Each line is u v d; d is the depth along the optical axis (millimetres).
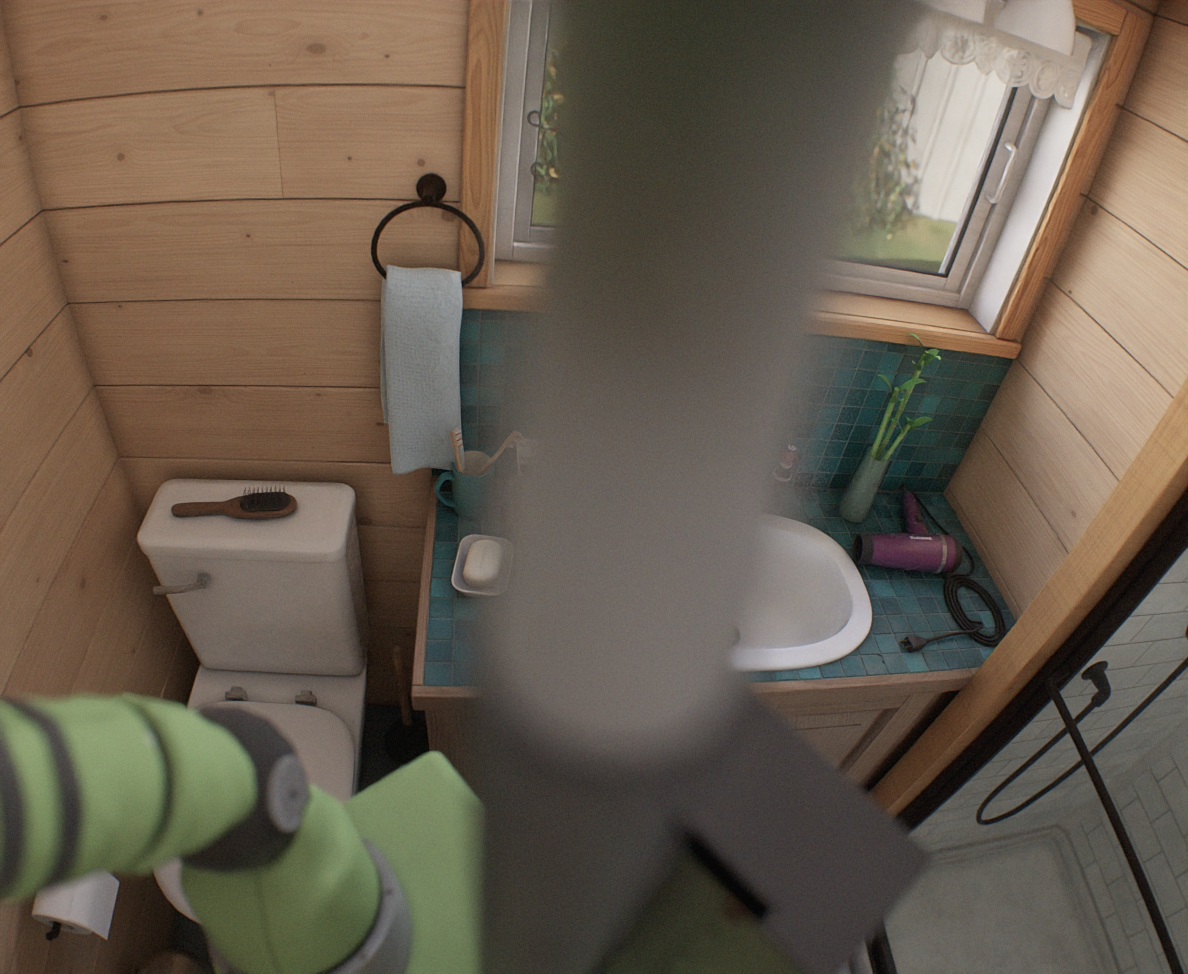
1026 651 988
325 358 1137
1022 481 1216
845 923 302
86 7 709
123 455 1223
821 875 320
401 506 1377
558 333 66
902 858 328
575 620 88
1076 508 1074
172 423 1188
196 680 1384
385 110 879
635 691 96
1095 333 1023
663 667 92
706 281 56
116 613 1215
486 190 957
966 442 1374
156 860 333
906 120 51
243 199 939
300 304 1065
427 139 914
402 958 526
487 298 1064
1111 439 995
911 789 1278
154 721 362
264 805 422
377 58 830
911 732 1304
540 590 89
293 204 953
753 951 316
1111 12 785
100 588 1155
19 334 873
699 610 85
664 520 74
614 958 492
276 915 446
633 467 70
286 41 796
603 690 96
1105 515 842
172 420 1184
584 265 60
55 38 726
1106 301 993
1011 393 1247
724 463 69
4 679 847
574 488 75
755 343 60
